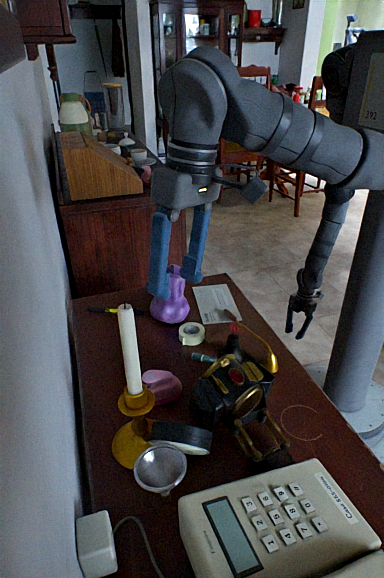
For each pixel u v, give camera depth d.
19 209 0.446
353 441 0.611
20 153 0.559
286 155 0.498
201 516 0.436
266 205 3.646
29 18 0.717
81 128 1.427
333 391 1.399
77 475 0.544
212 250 2.852
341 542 0.440
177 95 0.443
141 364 0.762
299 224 3.253
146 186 1.359
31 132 0.849
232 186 0.481
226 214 3.460
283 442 0.570
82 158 1.167
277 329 2.052
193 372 0.743
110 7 5.843
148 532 0.498
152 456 0.529
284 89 4.575
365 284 1.150
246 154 3.566
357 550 0.436
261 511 0.455
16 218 0.411
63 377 0.595
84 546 0.407
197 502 0.450
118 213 1.276
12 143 0.489
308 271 1.419
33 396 0.326
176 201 0.473
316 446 0.604
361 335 1.232
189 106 0.440
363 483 0.552
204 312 0.907
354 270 1.174
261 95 0.455
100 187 1.227
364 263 1.129
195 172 0.476
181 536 0.479
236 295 0.971
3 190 0.362
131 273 1.403
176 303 0.863
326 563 0.417
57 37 0.740
